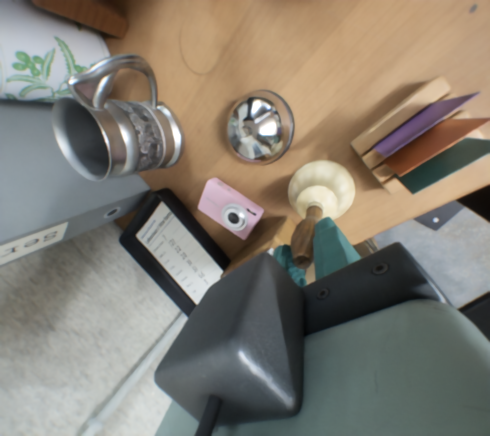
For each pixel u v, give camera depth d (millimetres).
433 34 174
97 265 407
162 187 366
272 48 220
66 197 272
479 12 160
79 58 260
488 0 157
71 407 297
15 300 311
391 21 180
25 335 300
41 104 312
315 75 216
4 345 283
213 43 239
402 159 172
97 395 320
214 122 279
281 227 263
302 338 52
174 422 63
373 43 190
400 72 191
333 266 87
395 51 186
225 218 308
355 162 236
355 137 226
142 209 367
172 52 261
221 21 227
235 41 230
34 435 265
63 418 287
